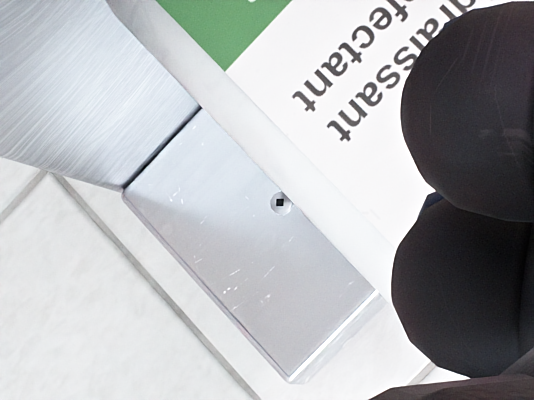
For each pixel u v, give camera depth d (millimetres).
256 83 386
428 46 140
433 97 135
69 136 476
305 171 382
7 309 574
